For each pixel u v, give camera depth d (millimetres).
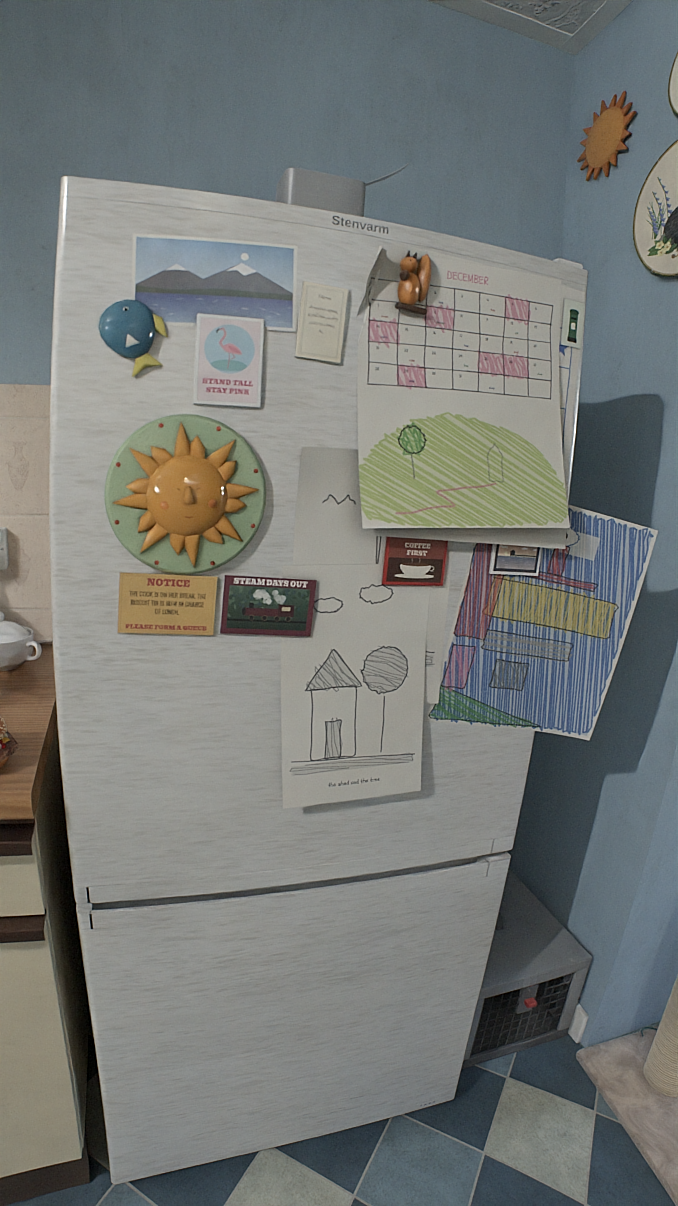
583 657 957
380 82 1226
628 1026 1383
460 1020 1110
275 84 1169
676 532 1164
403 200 1308
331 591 820
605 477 1358
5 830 756
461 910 1029
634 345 1243
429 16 1218
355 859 935
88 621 738
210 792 837
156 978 885
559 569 918
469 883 1018
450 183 1327
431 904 1005
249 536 761
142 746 794
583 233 1364
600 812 1368
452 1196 1021
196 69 1119
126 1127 944
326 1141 1116
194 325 693
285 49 1156
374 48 1204
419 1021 1076
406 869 1011
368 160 1263
